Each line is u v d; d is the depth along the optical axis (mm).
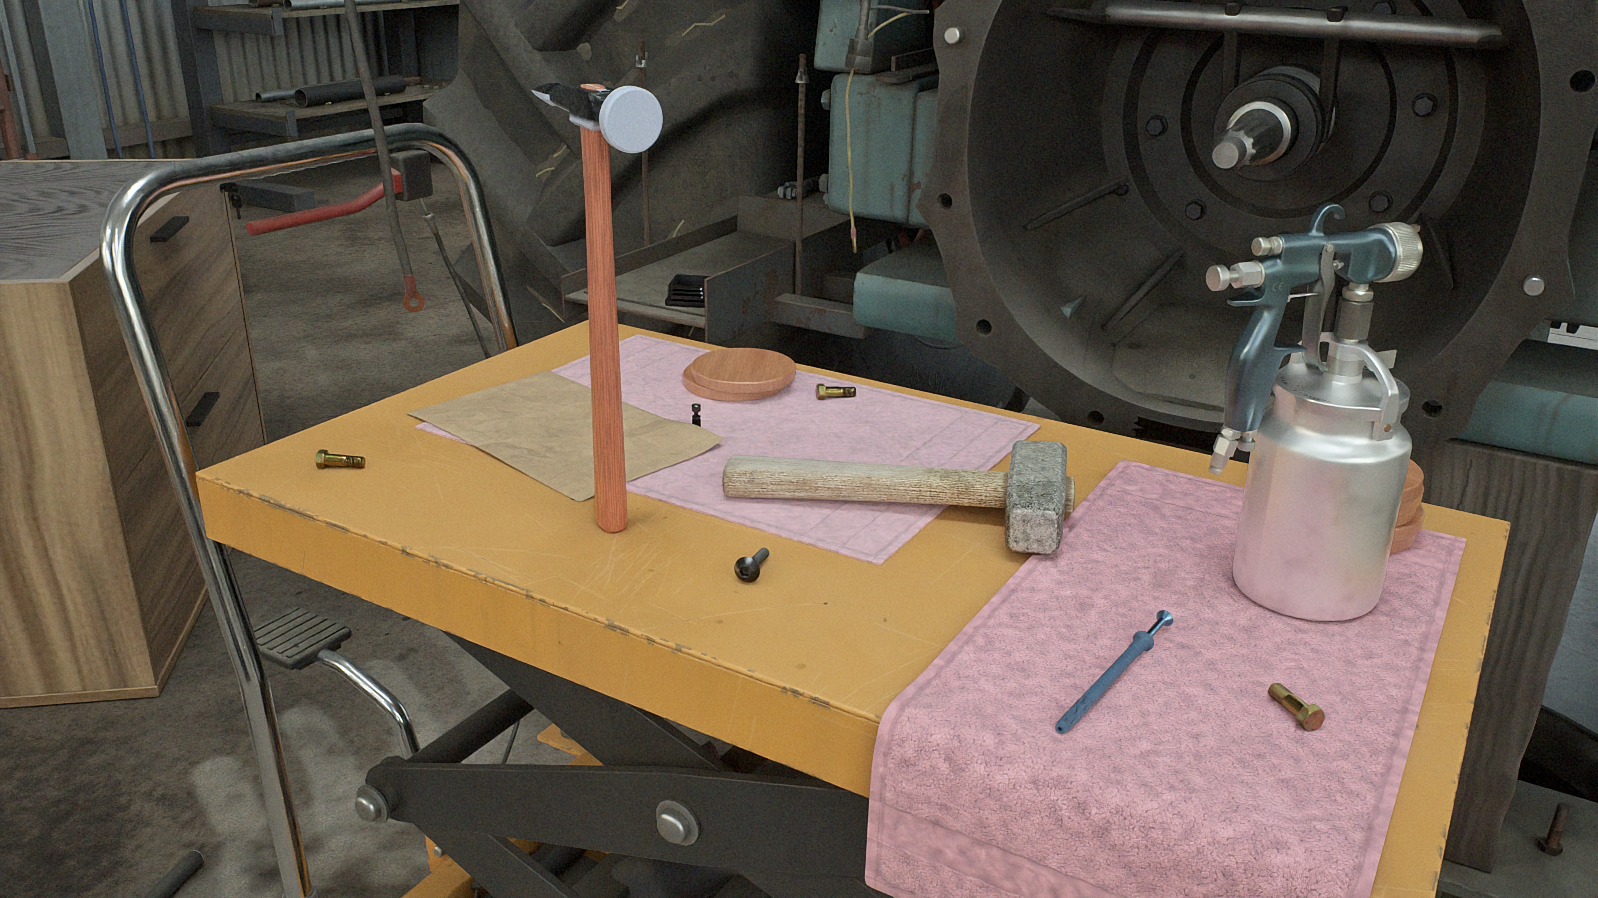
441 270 4432
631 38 1803
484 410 1157
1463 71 1228
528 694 1044
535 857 1437
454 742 1210
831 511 986
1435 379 1089
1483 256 1107
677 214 1869
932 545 942
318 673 2159
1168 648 812
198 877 1711
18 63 4739
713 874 1203
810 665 792
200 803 1848
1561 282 1018
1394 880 628
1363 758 711
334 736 2000
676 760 977
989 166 1260
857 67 1235
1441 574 910
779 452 1088
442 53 6074
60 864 1728
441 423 1125
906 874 755
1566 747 1913
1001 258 1273
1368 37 1186
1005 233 1285
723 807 928
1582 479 1116
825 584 886
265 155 1171
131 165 2548
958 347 2606
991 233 1266
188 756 1947
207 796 1863
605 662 850
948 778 718
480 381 1234
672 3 1771
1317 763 706
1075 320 1307
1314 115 1234
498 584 880
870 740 752
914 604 863
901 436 1126
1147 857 666
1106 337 1308
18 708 2050
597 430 920
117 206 1061
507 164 1961
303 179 5738
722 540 942
